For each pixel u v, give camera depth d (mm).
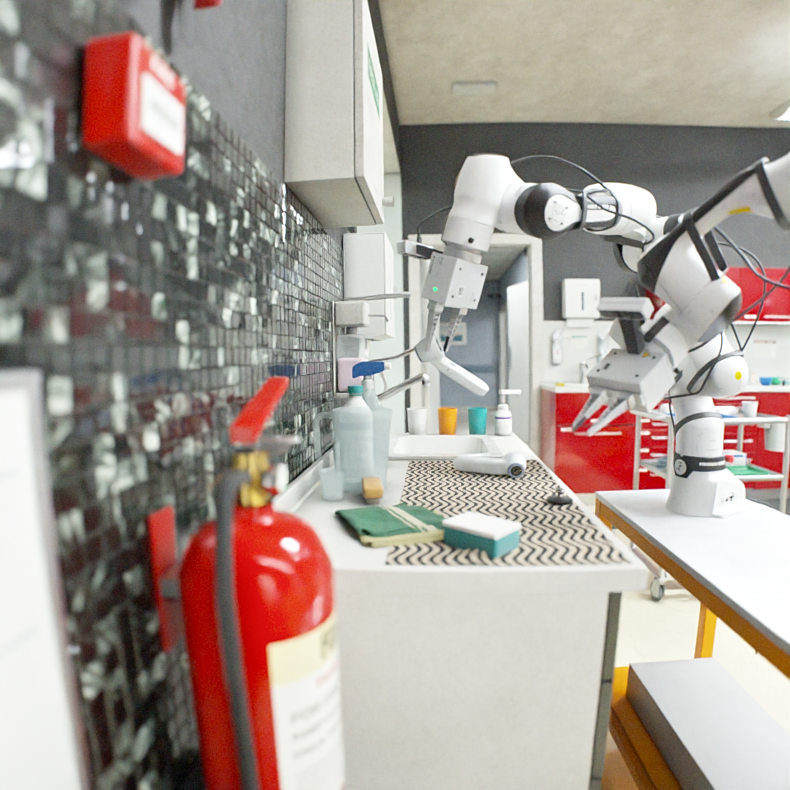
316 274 1173
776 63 3009
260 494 458
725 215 703
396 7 2618
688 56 2981
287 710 420
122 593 415
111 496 409
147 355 468
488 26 2788
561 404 3751
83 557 366
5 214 289
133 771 407
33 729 289
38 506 307
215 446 623
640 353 818
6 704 271
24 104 298
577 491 3793
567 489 1007
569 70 3246
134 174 420
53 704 308
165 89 392
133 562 435
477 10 2639
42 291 326
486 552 668
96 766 360
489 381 10732
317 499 976
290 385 959
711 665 1222
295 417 995
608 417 771
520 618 629
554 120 4049
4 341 295
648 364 783
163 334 498
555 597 622
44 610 308
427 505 923
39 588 305
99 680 373
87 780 330
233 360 683
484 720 645
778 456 3617
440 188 4229
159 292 490
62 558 342
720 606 759
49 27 316
